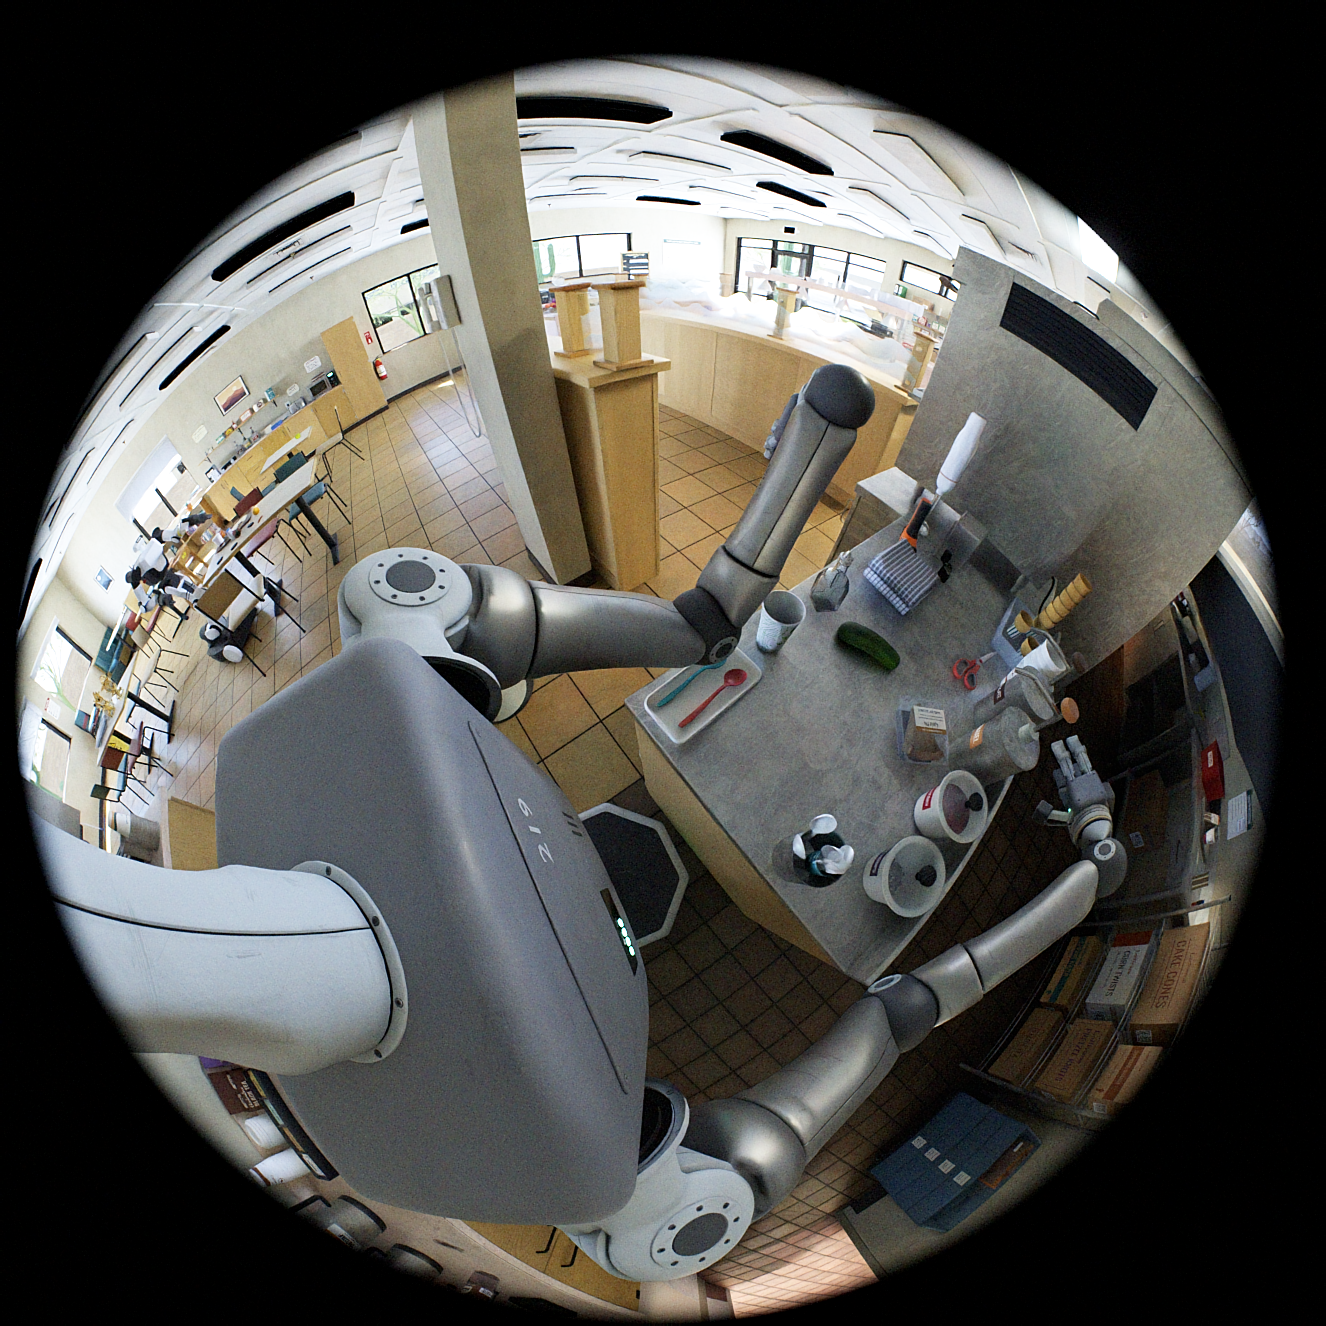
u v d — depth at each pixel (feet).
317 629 6.331
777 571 1.243
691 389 8.835
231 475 8.902
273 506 5.089
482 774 0.463
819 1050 0.647
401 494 8.501
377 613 0.627
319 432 11.569
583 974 0.396
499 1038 0.237
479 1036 0.236
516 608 0.858
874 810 1.791
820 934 1.517
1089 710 4.910
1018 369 1.261
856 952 1.448
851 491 7.114
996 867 3.871
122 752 2.658
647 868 3.577
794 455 0.969
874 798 1.821
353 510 8.500
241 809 0.325
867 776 1.881
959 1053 2.494
